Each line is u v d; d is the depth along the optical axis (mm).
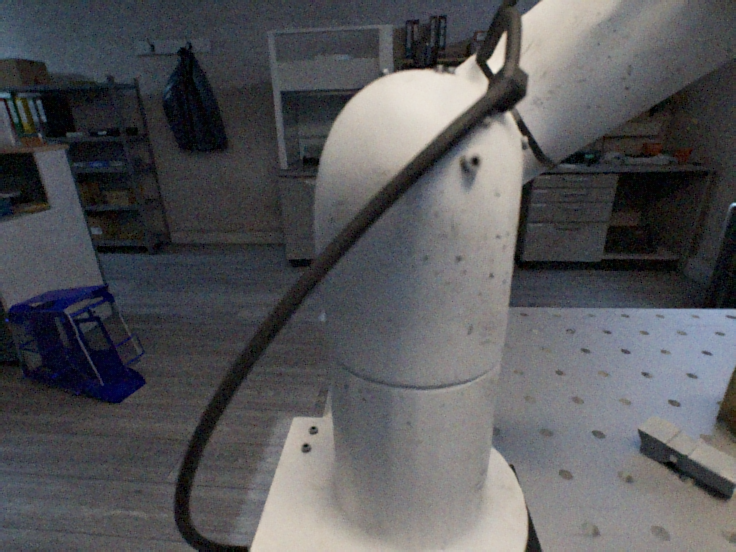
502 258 138
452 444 163
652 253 3028
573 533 320
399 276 132
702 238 2837
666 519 328
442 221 123
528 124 214
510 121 154
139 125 3630
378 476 172
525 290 2763
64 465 1476
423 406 153
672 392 471
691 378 494
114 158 3647
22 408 1773
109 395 1837
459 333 142
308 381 1897
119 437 1598
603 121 215
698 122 2890
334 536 199
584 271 3047
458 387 153
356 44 3219
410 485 169
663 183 3155
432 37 2960
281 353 2122
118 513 1292
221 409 128
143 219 3544
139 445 1556
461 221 124
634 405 452
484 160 124
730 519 327
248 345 123
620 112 212
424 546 183
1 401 1820
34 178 2271
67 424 1673
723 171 2658
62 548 1192
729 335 581
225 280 3067
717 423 424
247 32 3262
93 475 1432
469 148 121
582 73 203
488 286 138
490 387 165
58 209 2158
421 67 1564
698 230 2877
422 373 147
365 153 123
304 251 3159
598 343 571
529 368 521
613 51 196
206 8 3226
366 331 147
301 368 1994
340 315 154
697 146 2897
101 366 1851
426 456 163
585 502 344
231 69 3379
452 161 119
